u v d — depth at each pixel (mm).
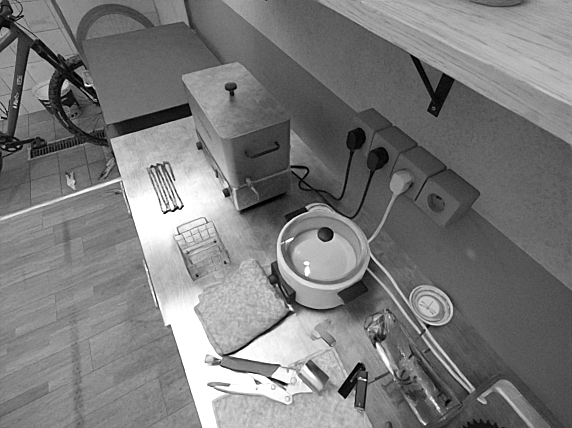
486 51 221
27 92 2604
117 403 1341
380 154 612
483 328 635
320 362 612
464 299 652
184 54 1414
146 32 1570
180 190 912
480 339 644
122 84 1246
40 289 1675
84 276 1724
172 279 730
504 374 567
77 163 2312
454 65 232
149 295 1653
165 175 944
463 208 529
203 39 1682
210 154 866
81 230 1923
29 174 2237
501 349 613
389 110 632
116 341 1504
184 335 649
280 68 996
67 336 1519
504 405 566
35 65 2501
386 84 612
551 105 187
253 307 645
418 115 571
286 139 733
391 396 568
